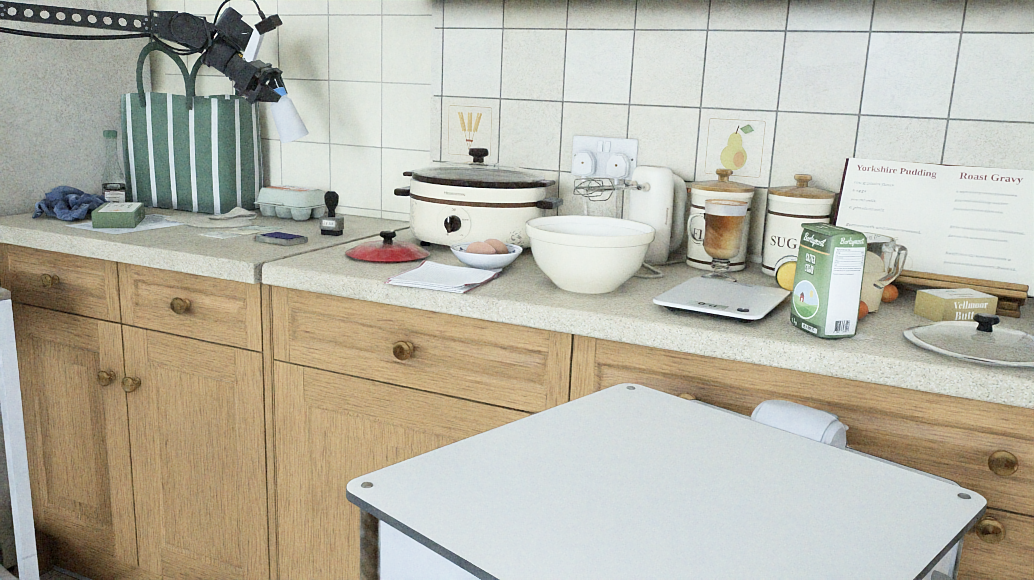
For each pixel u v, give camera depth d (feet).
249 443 5.646
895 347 3.906
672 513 2.523
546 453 2.903
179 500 6.052
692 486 2.702
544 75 6.186
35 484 6.723
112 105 7.299
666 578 2.184
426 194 5.710
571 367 4.493
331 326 5.104
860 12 5.243
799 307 4.133
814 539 2.406
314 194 6.791
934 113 5.181
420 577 2.470
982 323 3.893
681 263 5.649
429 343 4.831
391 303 4.795
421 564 2.457
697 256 5.444
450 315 4.720
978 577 3.816
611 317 4.263
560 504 2.551
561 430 3.104
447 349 4.781
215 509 5.913
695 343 4.088
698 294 4.531
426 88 6.616
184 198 6.966
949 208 4.913
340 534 5.387
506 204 5.575
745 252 5.453
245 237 5.967
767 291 4.663
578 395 4.481
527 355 4.593
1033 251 4.660
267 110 7.304
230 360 5.573
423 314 4.795
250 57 5.808
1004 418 3.643
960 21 5.031
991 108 5.049
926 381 3.684
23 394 6.565
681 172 5.902
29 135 6.654
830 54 5.360
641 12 5.806
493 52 6.321
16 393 5.341
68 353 6.275
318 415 5.293
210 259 5.297
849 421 3.928
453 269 5.063
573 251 4.504
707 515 2.519
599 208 6.206
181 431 5.905
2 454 6.805
